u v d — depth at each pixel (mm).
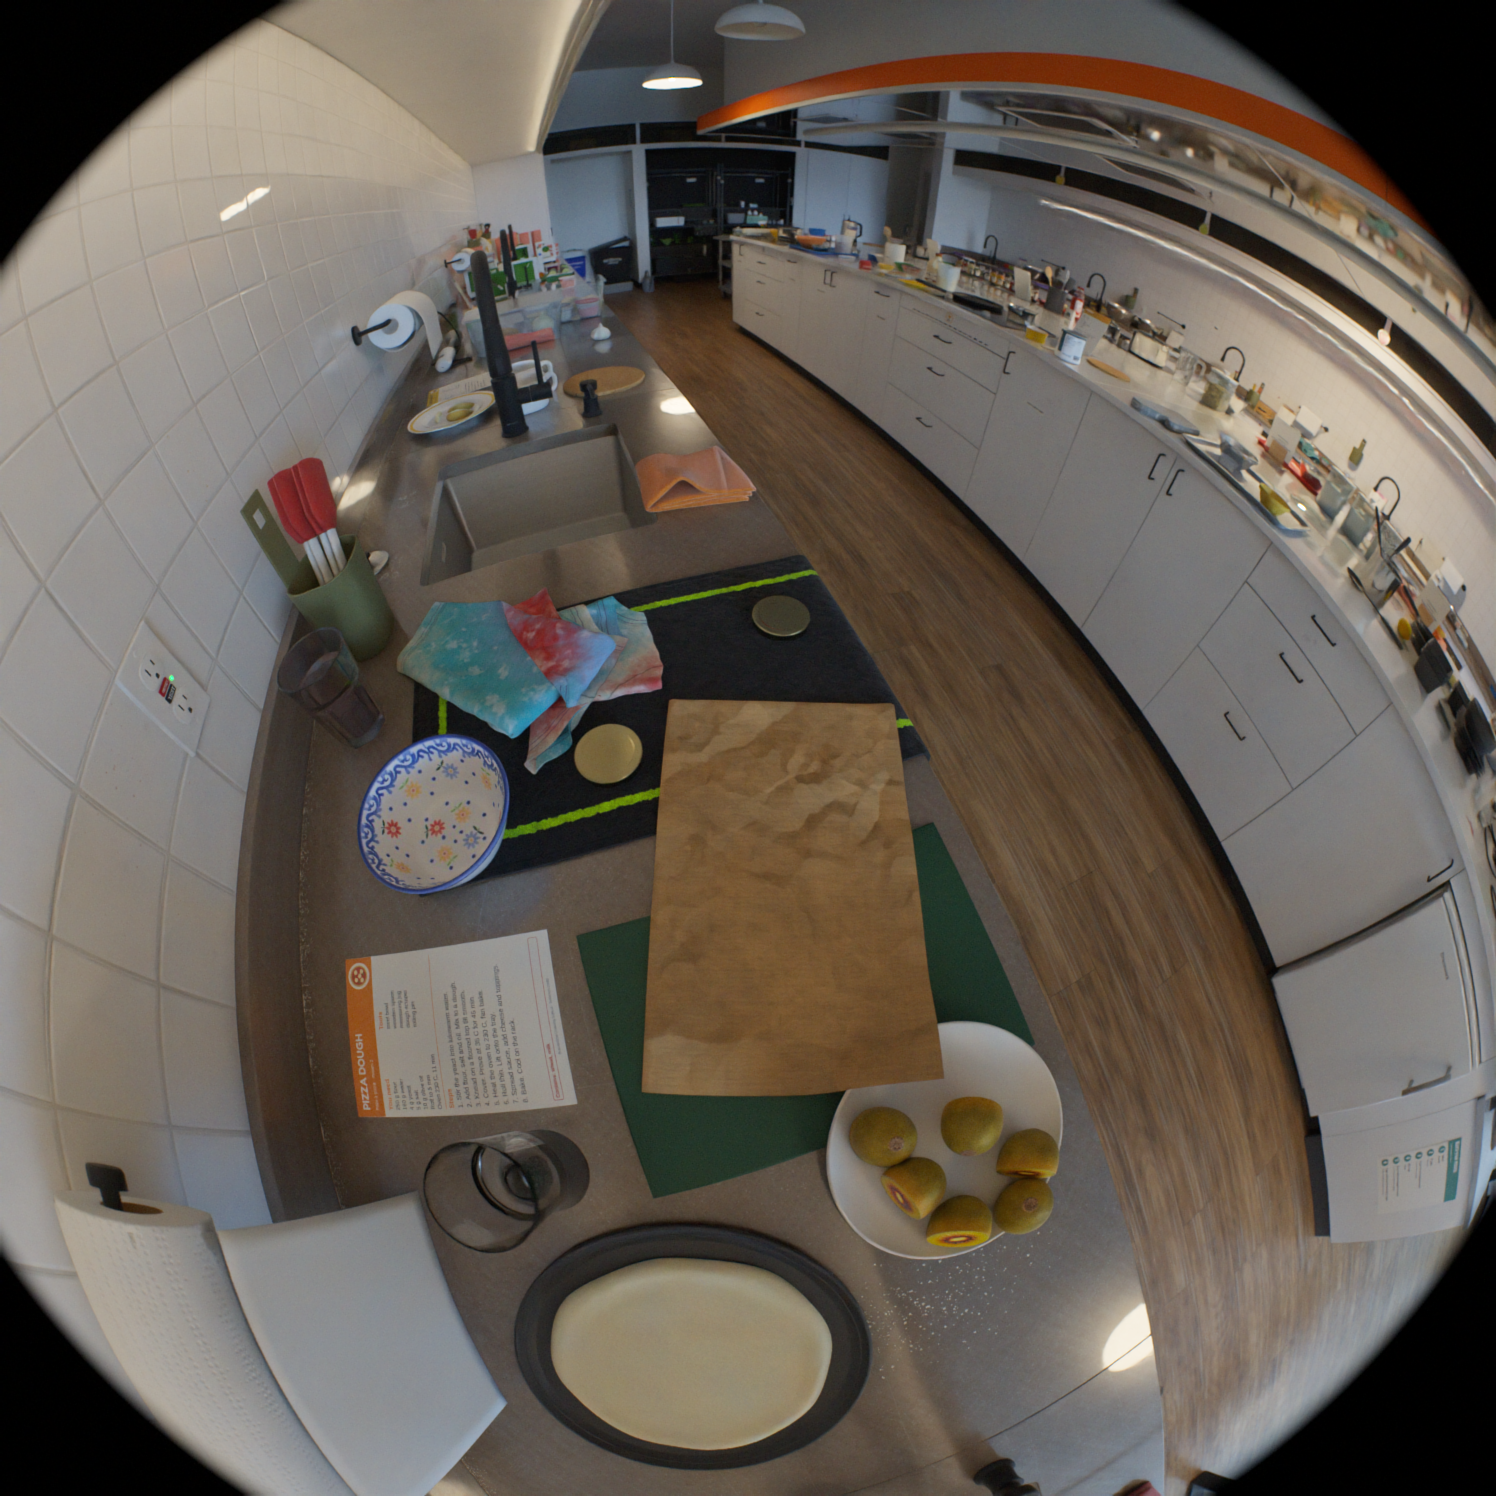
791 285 2731
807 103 1485
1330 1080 725
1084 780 1548
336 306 620
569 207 4319
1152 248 2320
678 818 480
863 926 432
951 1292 263
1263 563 934
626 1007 398
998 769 1568
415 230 1095
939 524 2236
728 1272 279
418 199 1072
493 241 3211
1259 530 909
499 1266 275
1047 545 1792
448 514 893
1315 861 923
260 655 462
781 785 498
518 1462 143
